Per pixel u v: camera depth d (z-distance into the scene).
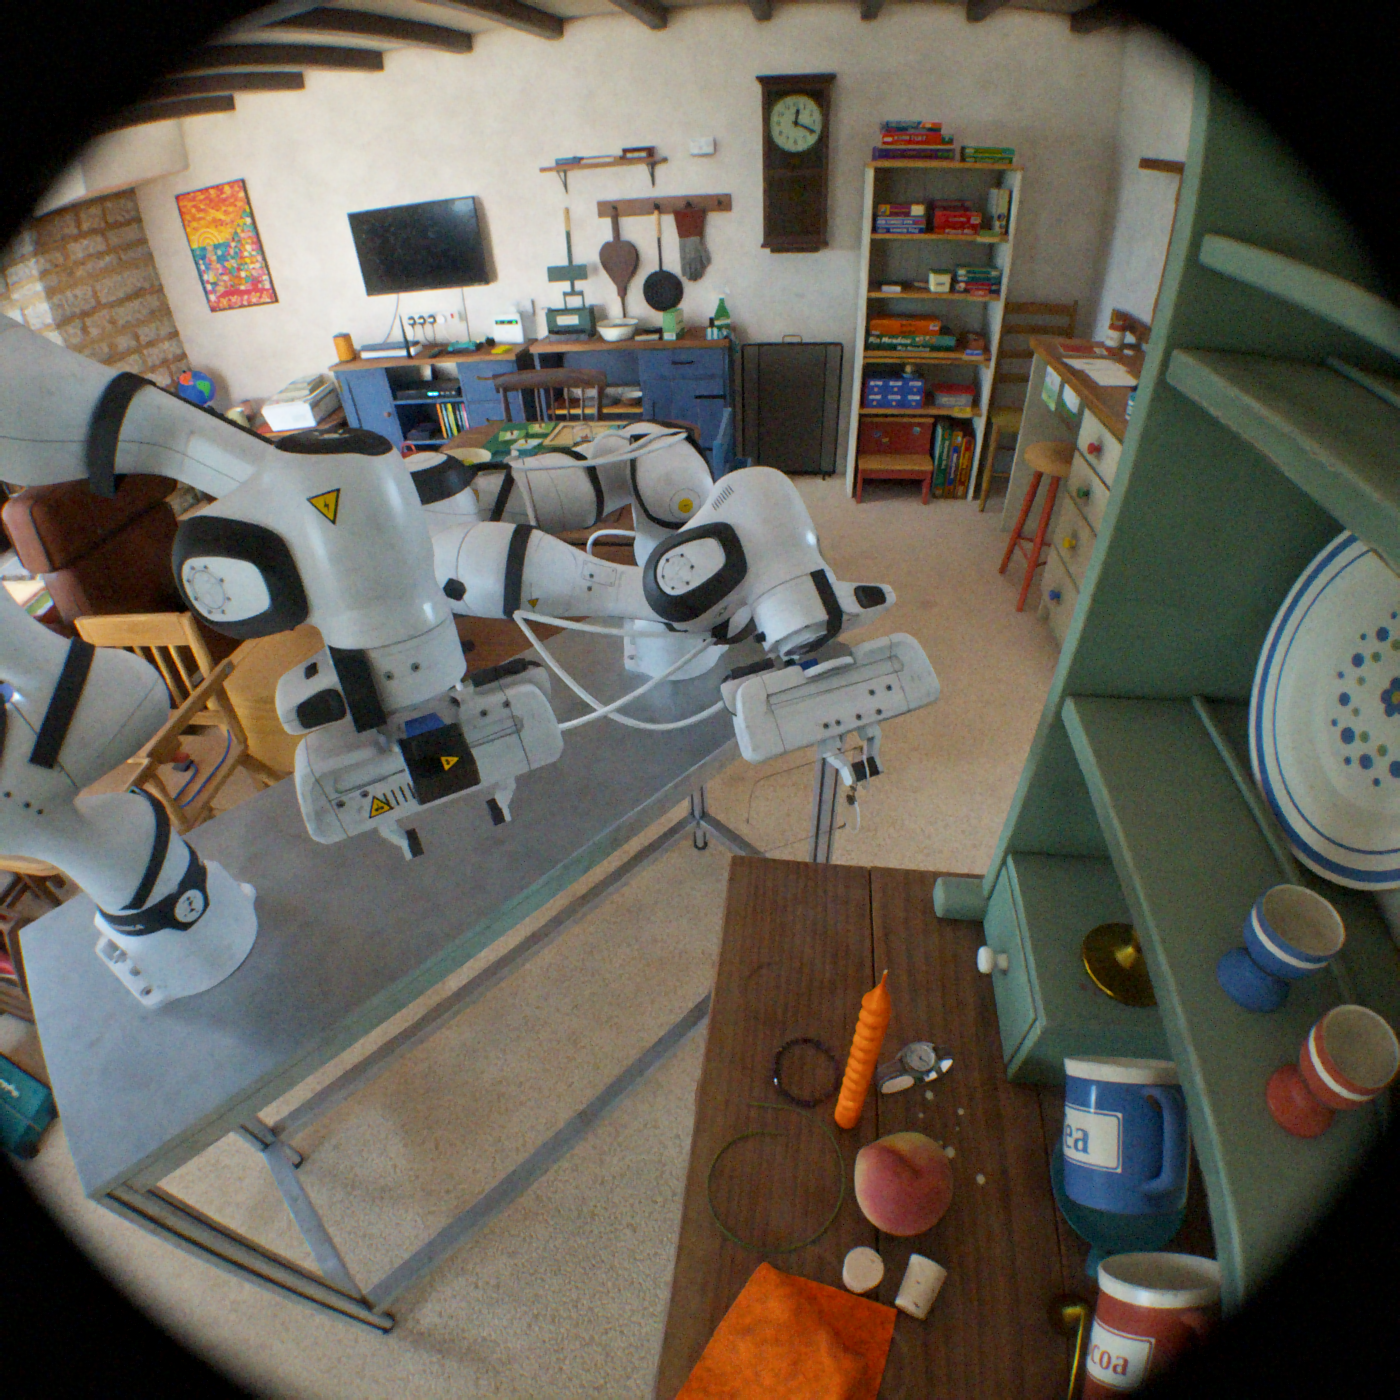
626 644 1.265
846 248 3.324
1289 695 0.475
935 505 3.657
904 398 3.431
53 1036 0.723
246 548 0.418
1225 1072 0.340
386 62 3.012
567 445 2.460
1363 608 0.424
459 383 3.765
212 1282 1.183
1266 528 0.470
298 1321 1.144
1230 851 0.450
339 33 2.084
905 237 2.960
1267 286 0.308
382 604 0.446
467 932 0.834
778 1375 0.467
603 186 3.296
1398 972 0.365
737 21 2.773
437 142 3.242
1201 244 0.371
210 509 0.434
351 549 0.422
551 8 2.601
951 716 2.381
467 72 3.023
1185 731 0.543
